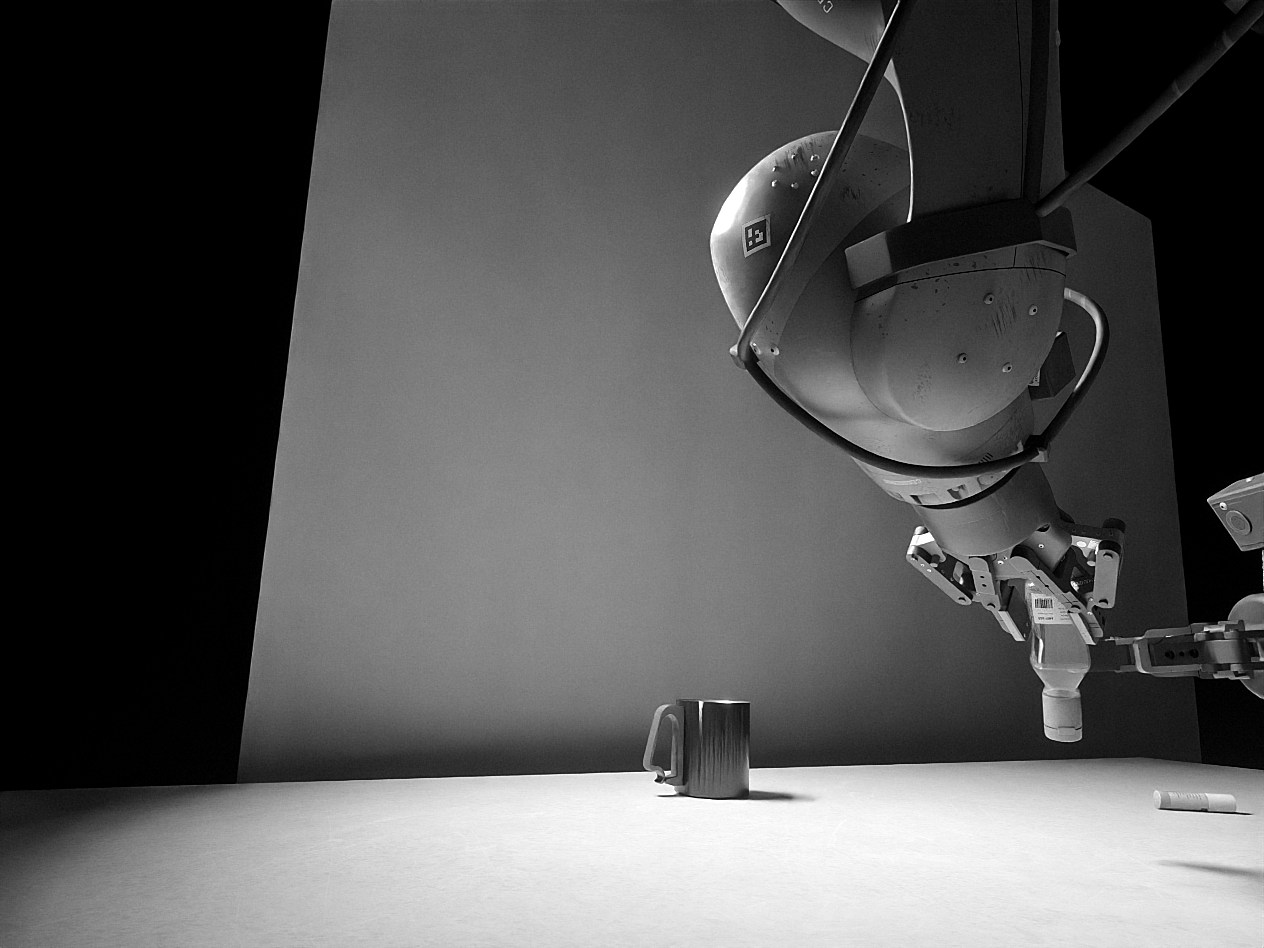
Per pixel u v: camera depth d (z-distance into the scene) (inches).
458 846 21.86
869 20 14.49
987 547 20.55
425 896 17.14
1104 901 18.79
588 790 32.51
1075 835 26.84
